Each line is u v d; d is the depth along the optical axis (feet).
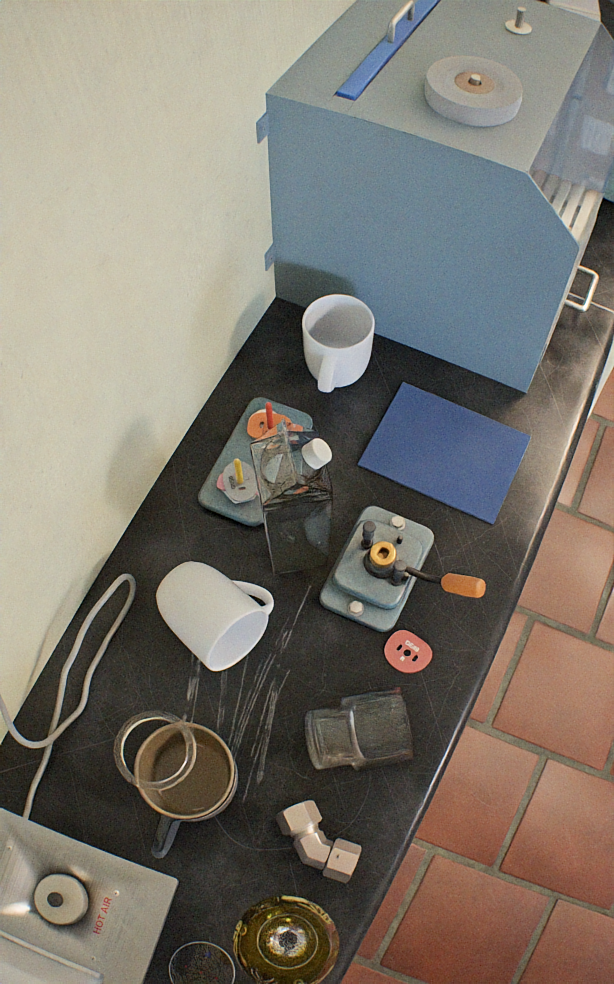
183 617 2.709
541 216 2.566
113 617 2.951
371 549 2.908
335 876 2.491
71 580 2.820
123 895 2.247
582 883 4.888
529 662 5.578
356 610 2.926
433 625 2.958
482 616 2.974
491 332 3.179
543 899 4.848
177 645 2.911
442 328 3.293
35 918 2.197
